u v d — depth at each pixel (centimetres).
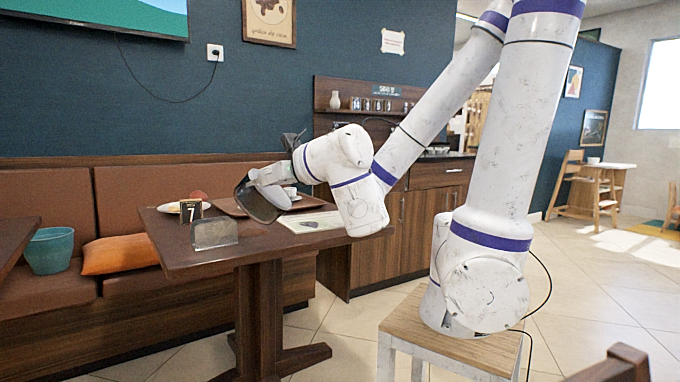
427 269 266.7
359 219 73.9
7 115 158.0
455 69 79.0
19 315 132.9
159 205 153.2
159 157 188.9
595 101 468.5
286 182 88.8
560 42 60.7
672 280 274.8
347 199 73.7
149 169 182.0
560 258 313.6
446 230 88.2
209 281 175.2
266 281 137.4
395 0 263.8
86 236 171.9
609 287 258.6
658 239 379.0
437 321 90.8
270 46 217.4
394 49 270.7
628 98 481.6
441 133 315.3
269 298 139.4
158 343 171.5
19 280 144.8
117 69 177.0
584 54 432.1
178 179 190.5
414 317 97.2
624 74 483.4
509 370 77.2
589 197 449.8
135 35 173.5
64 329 145.3
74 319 146.7
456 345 85.3
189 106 197.7
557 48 61.0
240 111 213.7
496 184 66.7
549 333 197.6
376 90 265.1
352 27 247.2
